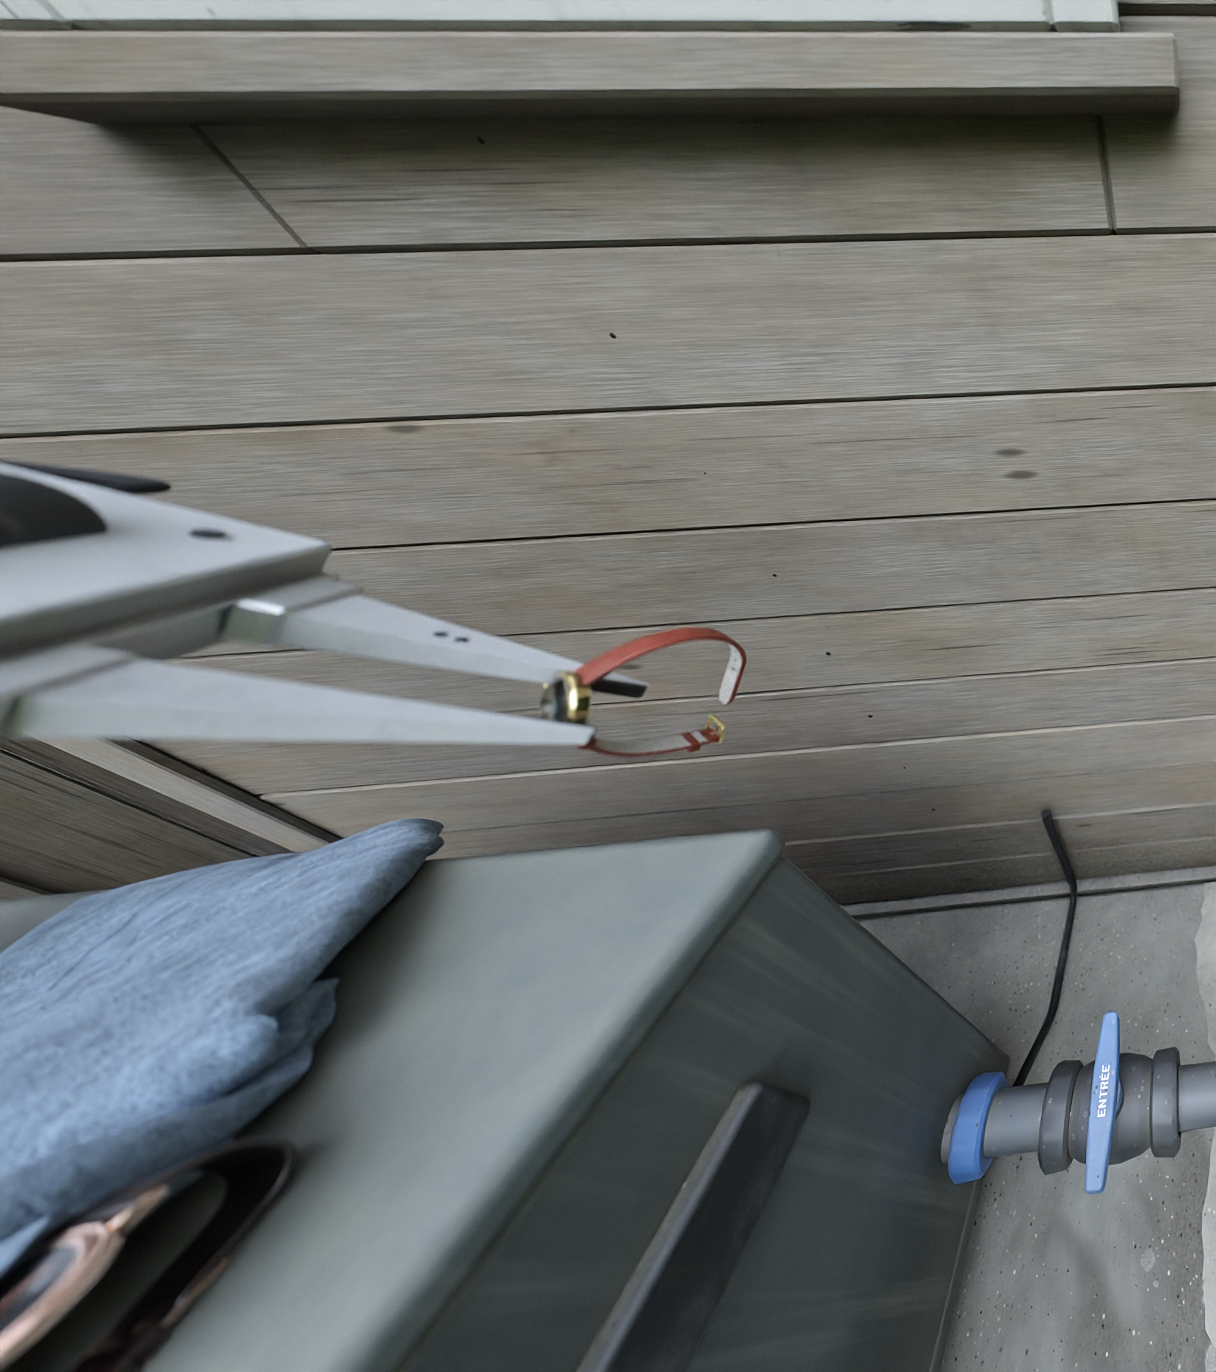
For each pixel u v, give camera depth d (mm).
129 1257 167
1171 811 775
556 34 250
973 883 851
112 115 265
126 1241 170
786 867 319
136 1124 175
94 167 283
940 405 397
